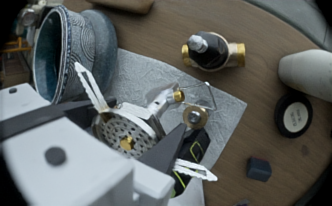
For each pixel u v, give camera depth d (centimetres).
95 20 28.4
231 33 26.1
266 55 24.2
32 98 5.1
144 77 35.1
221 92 28.9
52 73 34.9
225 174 31.3
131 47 35.3
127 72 36.8
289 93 22.8
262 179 22.9
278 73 23.2
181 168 10.1
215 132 30.8
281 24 21.4
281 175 25.7
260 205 28.5
